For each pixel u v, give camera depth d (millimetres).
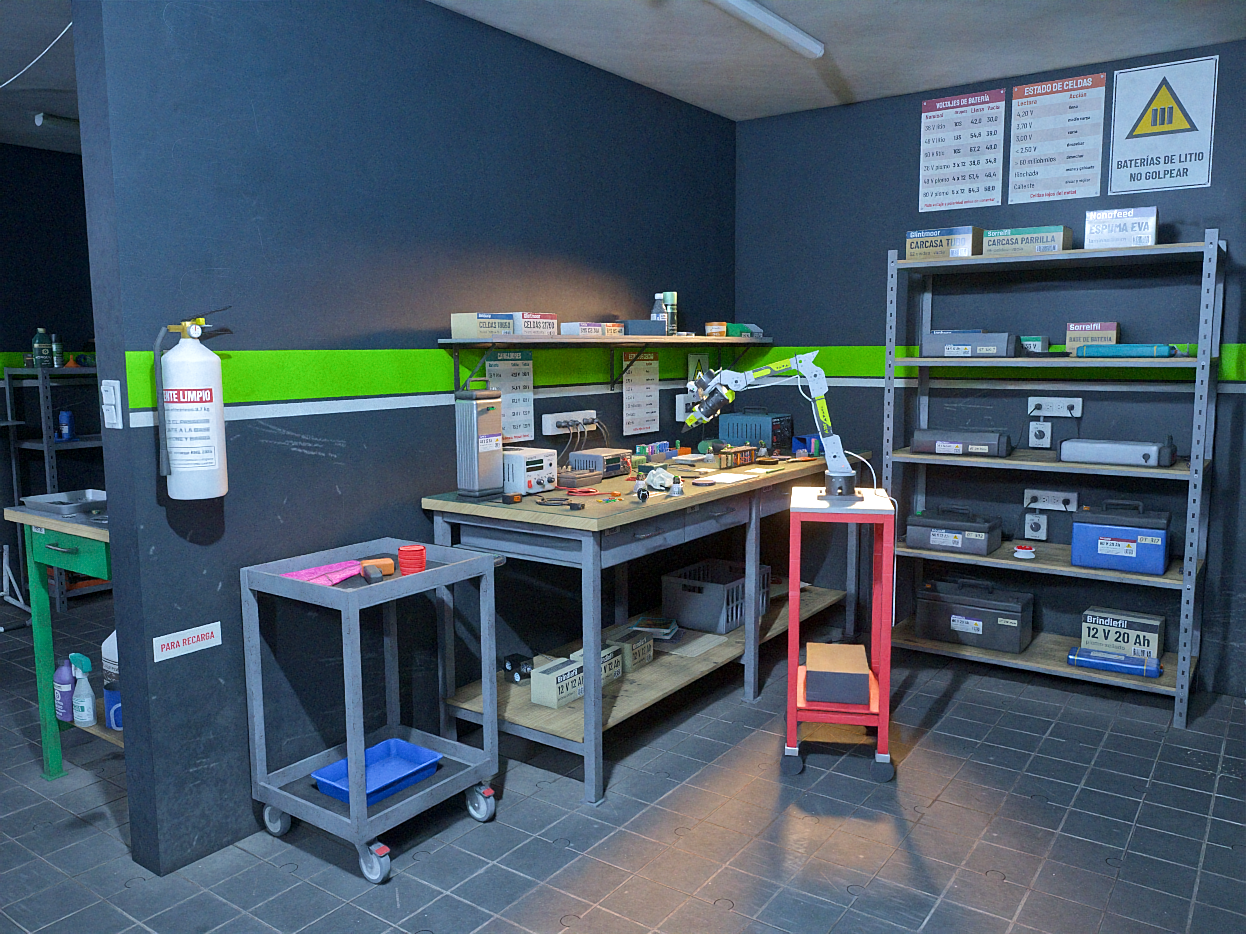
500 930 2187
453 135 3073
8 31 3203
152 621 2355
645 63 3615
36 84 3840
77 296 5254
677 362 4263
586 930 2184
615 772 2996
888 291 3748
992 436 3651
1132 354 3342
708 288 4445
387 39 2833
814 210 4374
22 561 5075
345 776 2669
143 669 2361
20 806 2800
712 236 4445
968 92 3935
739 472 3572
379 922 2220
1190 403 3588
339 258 2742
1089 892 2322
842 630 4477
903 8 3045
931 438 3772
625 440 3970
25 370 4840
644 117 3937
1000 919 2215
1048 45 3432
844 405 4384
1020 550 3614
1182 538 3648
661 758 3096
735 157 4574
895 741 3216
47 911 2273
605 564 2742
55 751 2980
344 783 2630
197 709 2468
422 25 2939
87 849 2555
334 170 2709
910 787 2880
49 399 4772
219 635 2505
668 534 3011
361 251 2804
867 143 4201
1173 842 2552
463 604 3246
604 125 3720
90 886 2378
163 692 2390
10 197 4953
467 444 2917
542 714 2957
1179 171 3532
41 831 2653
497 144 3241
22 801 2831
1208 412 3538
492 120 3214
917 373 4174
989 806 2758
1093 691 3667
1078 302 3775
